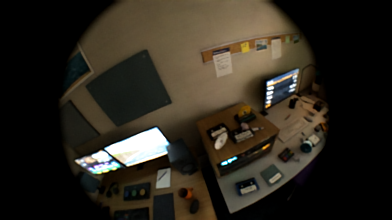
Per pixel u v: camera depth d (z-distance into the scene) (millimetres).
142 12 451
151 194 745
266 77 899
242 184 607
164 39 573
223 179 705
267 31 653
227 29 610
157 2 439
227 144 630
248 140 597
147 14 466
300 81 984
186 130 1015
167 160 1017
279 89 813
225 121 804
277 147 732
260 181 591
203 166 1478
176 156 620
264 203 852
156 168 968
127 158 775
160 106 790
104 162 747
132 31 497
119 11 407
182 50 635
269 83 747
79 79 526
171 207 623
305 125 739
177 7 481
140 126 869
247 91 936
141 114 786
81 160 676
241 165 702
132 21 465
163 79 710
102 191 825
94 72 545
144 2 420
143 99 727
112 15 406
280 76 736
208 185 1283
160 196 714
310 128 698
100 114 714
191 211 550
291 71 736
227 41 658
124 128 840
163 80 714
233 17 568
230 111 881
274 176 566
